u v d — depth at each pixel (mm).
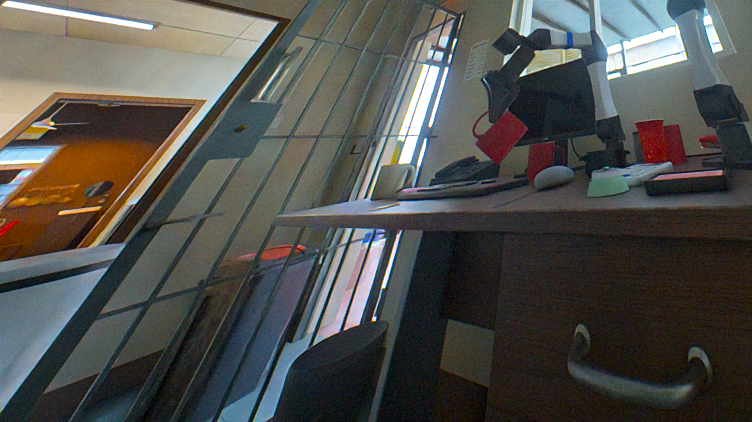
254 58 1850
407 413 723
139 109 7680
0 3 1225
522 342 273
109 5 2873
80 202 6633
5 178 6011
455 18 2104
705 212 230
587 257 278
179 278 1376
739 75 867
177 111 8179
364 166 1871
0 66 2928
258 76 1081
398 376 732
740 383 189
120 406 1096
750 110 805
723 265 222
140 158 7452
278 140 1816
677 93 945
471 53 1805
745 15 950
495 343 286
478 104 1508
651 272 245
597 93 817
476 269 864
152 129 7743
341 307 1709
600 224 270
